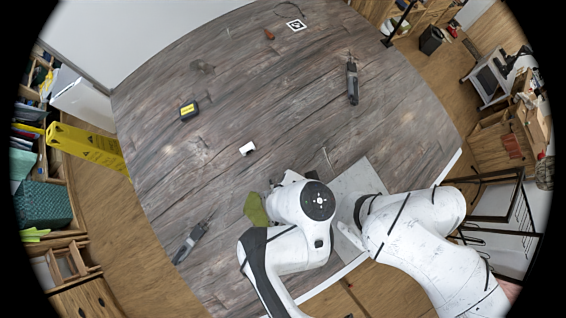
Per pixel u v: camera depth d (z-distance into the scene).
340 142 0.693
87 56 0.474
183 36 0.789
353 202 0.566
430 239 0.220
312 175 0.523
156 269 1.237
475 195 1.388
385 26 1.564
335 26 0.807
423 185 0.667
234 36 0.783
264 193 0.486
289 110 0.712
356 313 1.197
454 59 1.729
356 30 0.808
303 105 0.717
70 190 1.236
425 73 1.634
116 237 1.267
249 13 0.817
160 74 0.744
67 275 0.920
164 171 0.662
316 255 0.312
